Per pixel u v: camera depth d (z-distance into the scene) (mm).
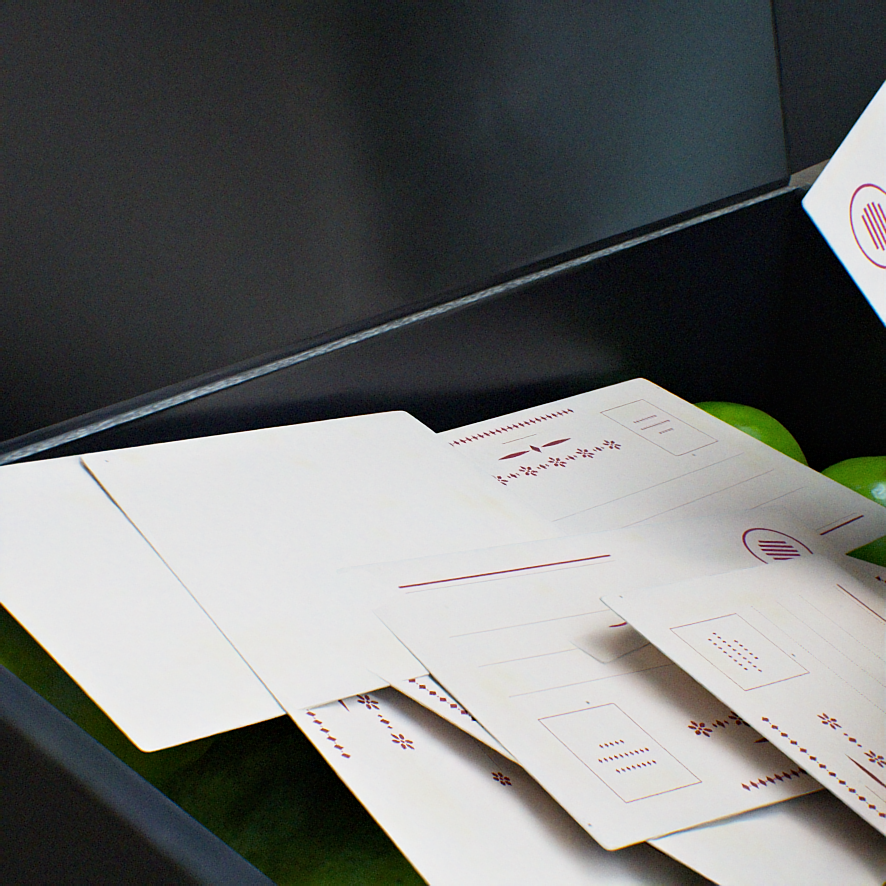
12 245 391
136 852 295
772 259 568
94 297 406
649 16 513
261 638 358
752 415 531
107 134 404
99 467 395
